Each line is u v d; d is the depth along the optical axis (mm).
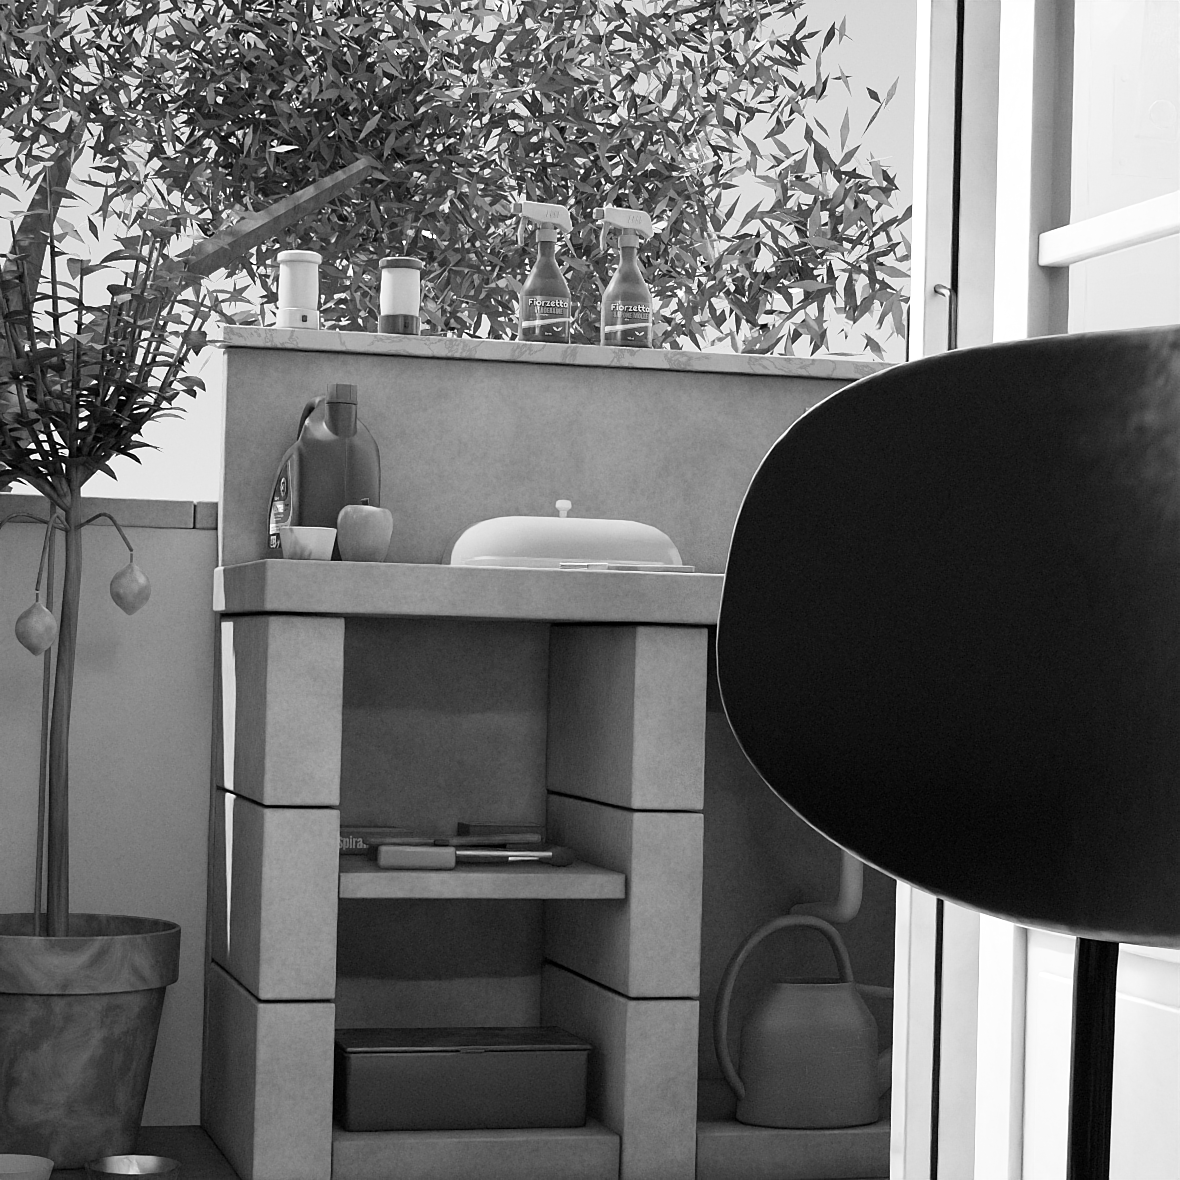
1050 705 1196
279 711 3747
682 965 3887
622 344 4383
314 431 4074
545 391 4364
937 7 2633
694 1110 3890
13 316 3857
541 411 4361
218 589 4161
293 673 3752
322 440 4063
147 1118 4245
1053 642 1201
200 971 4270
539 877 3850
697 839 3896
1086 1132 1254
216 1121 4088
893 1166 2630
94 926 4156
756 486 1319
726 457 4441
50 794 3983
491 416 4340
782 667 1294
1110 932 1182
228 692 4109
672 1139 3880
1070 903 1196
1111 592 1180
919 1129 2611
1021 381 1258
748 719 1300
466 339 4306
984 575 1237
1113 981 1250
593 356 4359
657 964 3877
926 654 1249
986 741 1220
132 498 4243
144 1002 3920
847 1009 3996
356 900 4273
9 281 3854
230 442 4232
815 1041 3961
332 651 3767
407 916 4293
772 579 1305
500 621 4339
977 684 1228
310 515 4050
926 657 1249
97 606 4237
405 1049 3854
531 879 3847
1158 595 1156
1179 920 1141
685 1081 3886
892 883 4504
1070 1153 1260
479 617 3863
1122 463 1197
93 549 4237
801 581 1297
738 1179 3914
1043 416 1242
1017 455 1243
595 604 3830
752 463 4452
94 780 4232
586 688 4127
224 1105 4011
